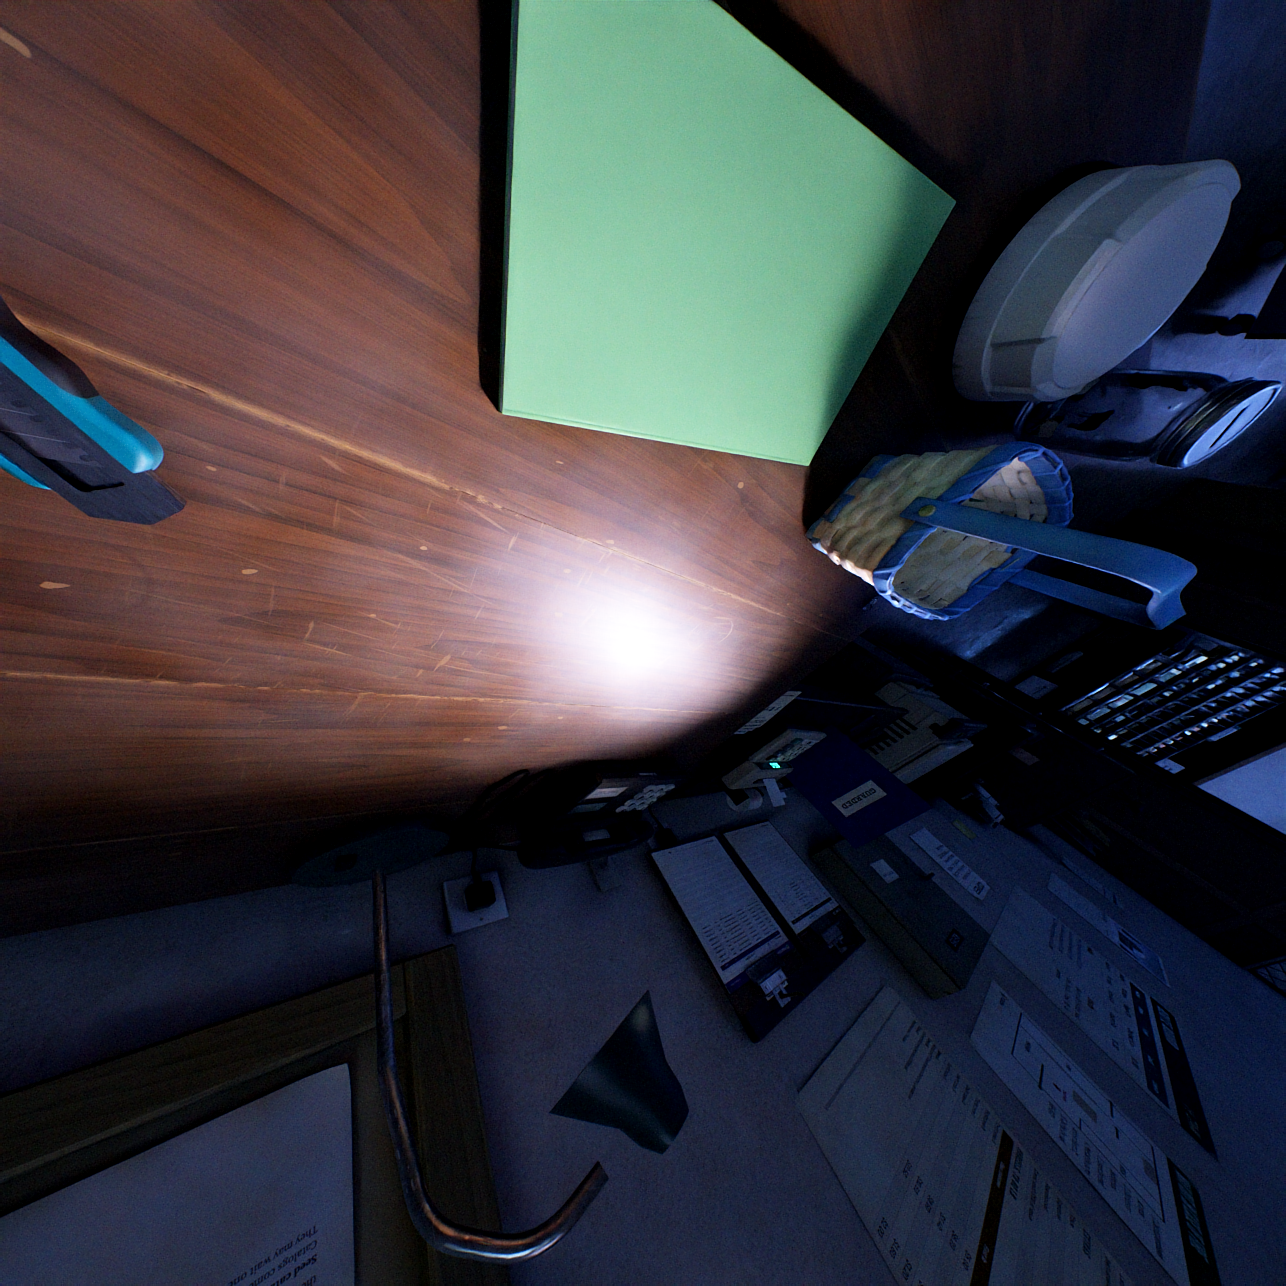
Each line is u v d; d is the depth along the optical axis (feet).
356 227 0.514
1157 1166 2.630
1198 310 4.864
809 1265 1.519
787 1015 2.327
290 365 0.581
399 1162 1.047
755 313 0.741
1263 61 3.059
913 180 0.685
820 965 2.672
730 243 0.650
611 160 0.535
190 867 1.342
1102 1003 3.958
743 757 3.050
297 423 0.630
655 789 2.191
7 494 0.565
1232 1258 2.338
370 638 0.966
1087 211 0.767
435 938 1.845
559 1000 1.866
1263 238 4.410
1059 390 0.977
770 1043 2.148
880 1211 1.753
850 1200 1.742
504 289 0.606
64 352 0.497
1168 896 7.624
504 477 0.812
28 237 0.434
